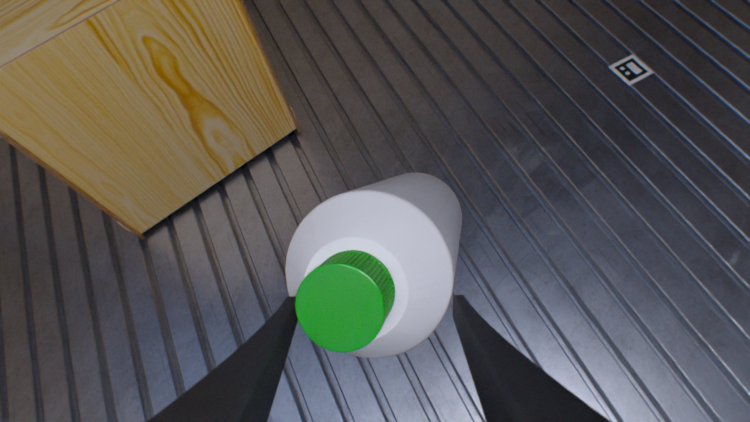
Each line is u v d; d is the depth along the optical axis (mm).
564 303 513
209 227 615
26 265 635
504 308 519
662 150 584
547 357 490
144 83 474
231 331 546
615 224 547
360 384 501
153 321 564
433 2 757
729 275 515
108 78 448
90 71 433
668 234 534
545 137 614
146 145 526
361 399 494
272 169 646
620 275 519
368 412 487
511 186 587
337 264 136
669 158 577
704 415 449
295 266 168
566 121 621
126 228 589
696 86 621
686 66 637
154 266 599
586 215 557
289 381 515
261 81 566
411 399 488
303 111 686
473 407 488
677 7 698
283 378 514
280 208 615
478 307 523
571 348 493
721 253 516
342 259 141
